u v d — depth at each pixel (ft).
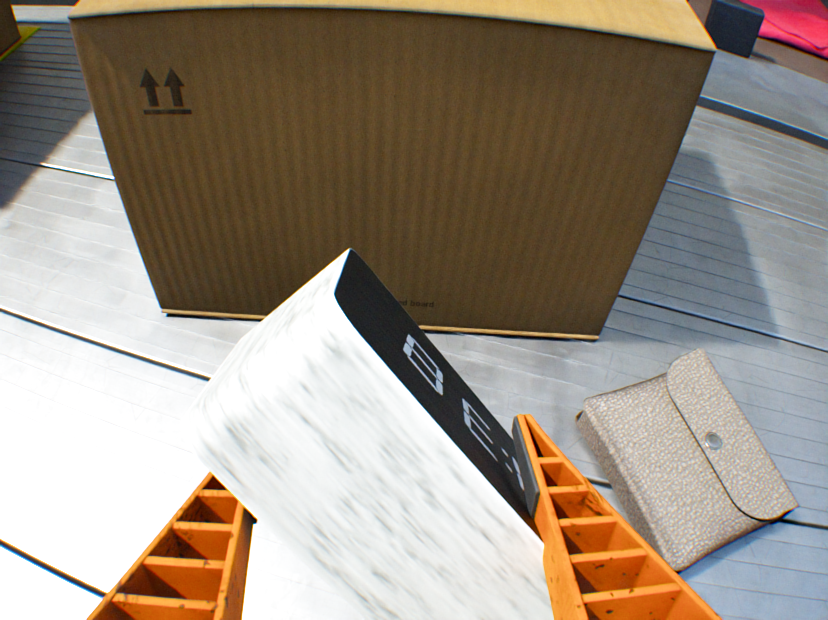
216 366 1.364
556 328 1.433
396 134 1.035
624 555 0.457
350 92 0.974
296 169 1.097
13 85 2.025
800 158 2.014
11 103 1.952
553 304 1.367
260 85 0.964
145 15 0.857
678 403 1.258
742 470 1.168
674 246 1.673
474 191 1.126
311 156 1.074
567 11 0.882
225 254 1.271
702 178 1.875
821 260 1.695
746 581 1.123
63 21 2.332
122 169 1.096
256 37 0.896
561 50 0.901
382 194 1.138
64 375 1.312
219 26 0.879
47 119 1.889
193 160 1.083
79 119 1.888
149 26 0.871
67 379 1.308
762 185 1.888
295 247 1.251
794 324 1.540
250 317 1.427
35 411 1.255
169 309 1.422
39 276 1.482
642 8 0.922
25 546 1.071
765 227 1.763
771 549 1.165
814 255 1.710
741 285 1.610
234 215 1.187
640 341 1.475
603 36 0.878
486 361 1.412
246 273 1.316
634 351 1.452
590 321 1.409
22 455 1.189
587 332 1.442
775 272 1.651
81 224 1.599
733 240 1.714
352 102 0.988
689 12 0.938
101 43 0.888
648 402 1.275
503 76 0.943
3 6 2.061
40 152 1.776
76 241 1.561
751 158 1.973
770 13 2.764
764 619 1.068
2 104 1.949
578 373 1.411
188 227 1.213
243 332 1.423
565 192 1.120
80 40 0.881
